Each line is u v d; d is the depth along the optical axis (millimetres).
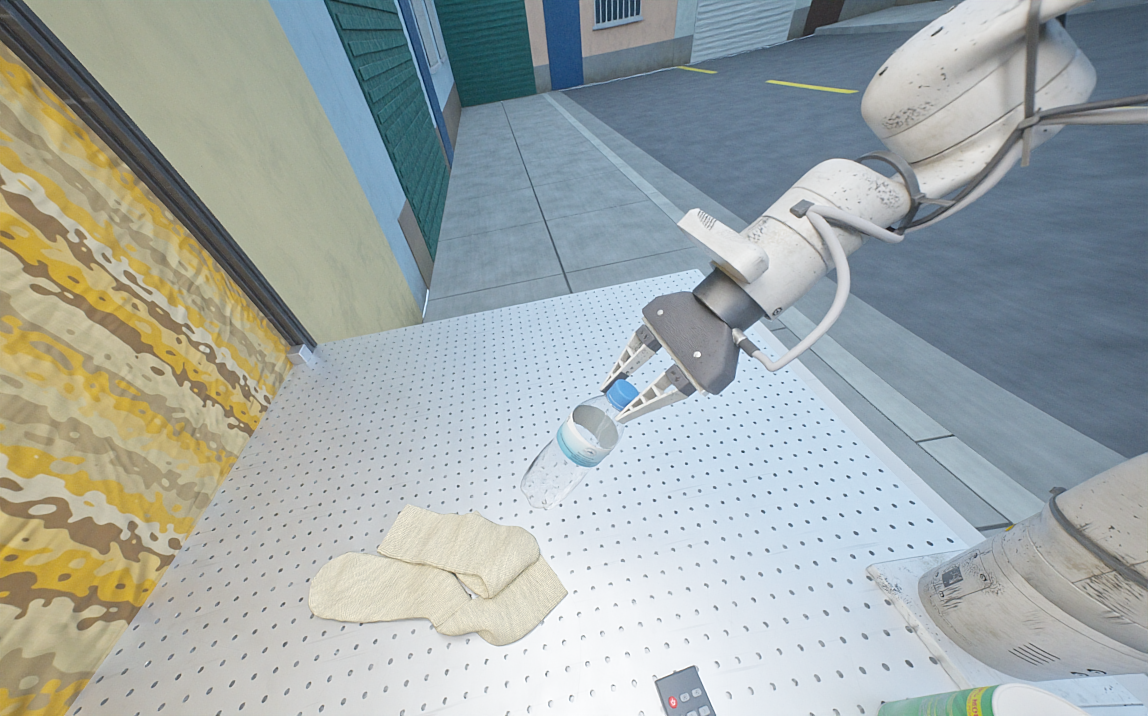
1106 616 313
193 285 755
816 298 2135
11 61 599
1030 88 221
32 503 502
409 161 2928
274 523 649
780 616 467
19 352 518
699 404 719
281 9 1587
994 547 374
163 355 672
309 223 1387
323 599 541
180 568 616
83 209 618
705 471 616
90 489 551
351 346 1012
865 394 1616
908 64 245
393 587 539
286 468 733
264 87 1321
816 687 422
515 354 899
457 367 891
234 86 1175
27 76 609
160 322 680
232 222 1026
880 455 605
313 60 1752
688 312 334
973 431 1446
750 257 246
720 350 298
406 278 2352
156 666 525
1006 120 239
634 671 445
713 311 306
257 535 637
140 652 540
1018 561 350
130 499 589
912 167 278
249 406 820
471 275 2875
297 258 1267
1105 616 313
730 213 3089
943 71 234
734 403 710
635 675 443
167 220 738
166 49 978
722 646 452
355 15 2462
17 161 568
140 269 670
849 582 491
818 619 462
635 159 4516
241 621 545
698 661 445
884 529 525
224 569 604
